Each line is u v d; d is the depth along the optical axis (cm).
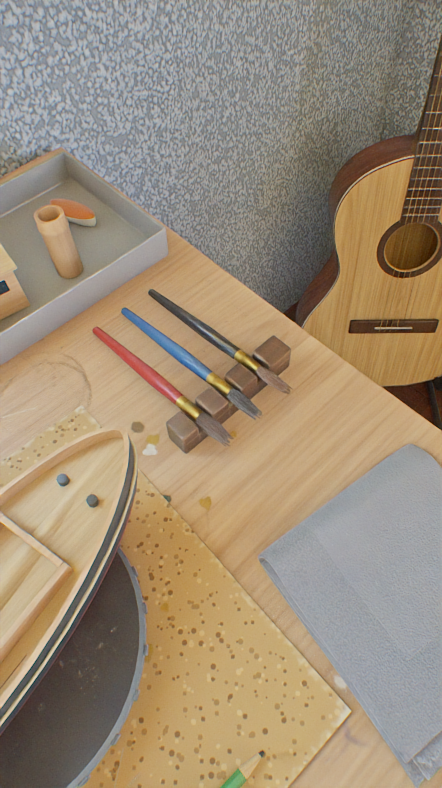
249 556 36.7
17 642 28.2
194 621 34.4
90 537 30.8
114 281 49.4
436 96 76.1
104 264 51.8
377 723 31.2
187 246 53.2
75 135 65.3
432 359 110.5
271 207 105.0
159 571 36.1
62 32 56.9
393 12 94.9
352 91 100.6
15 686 26.4
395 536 36.4
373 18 92.0
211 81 75.3
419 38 99.1
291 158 99.8
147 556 36.6
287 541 35.4
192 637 33.9
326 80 93.3
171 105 72.8
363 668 31.9
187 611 34.7
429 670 31.9
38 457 40.9
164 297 48.4
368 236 91.9
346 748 30.8
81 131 65.7
